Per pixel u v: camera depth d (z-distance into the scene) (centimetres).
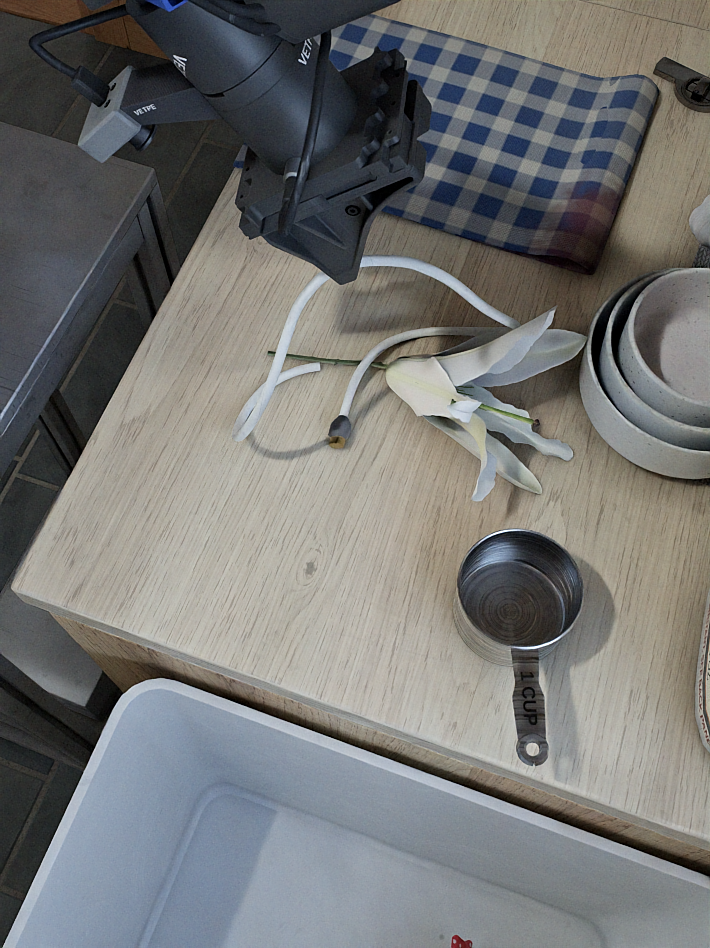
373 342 76.6
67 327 82.3
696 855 65.8
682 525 69.9
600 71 88.9
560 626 66.6
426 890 95.7
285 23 41.0
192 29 42.5
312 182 48.4
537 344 69.7
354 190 49.2
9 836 151.1
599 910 87.9
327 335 76.9
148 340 76.8
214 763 92.6
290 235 55.5
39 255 83.8
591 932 93.9
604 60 89.5
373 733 67.9
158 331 77.2
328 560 68.9
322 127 47.4
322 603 67.6
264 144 47.8
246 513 70.5
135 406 74.3
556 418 73.6
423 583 68.1
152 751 81.5
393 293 78.6
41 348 79.8
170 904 95.3
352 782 78.4
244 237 81.1
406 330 77.1
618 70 88.9
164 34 43.0
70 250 84.0
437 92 87.1
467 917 94.7
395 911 94.9
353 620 67.0
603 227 79.7
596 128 84.4
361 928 94.3
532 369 70.2
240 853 97.3
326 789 84.6
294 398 74.5
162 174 207.5
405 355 76.1
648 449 67.2
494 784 68.8
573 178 82.1
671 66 88.2
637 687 64.9
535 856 77.9
